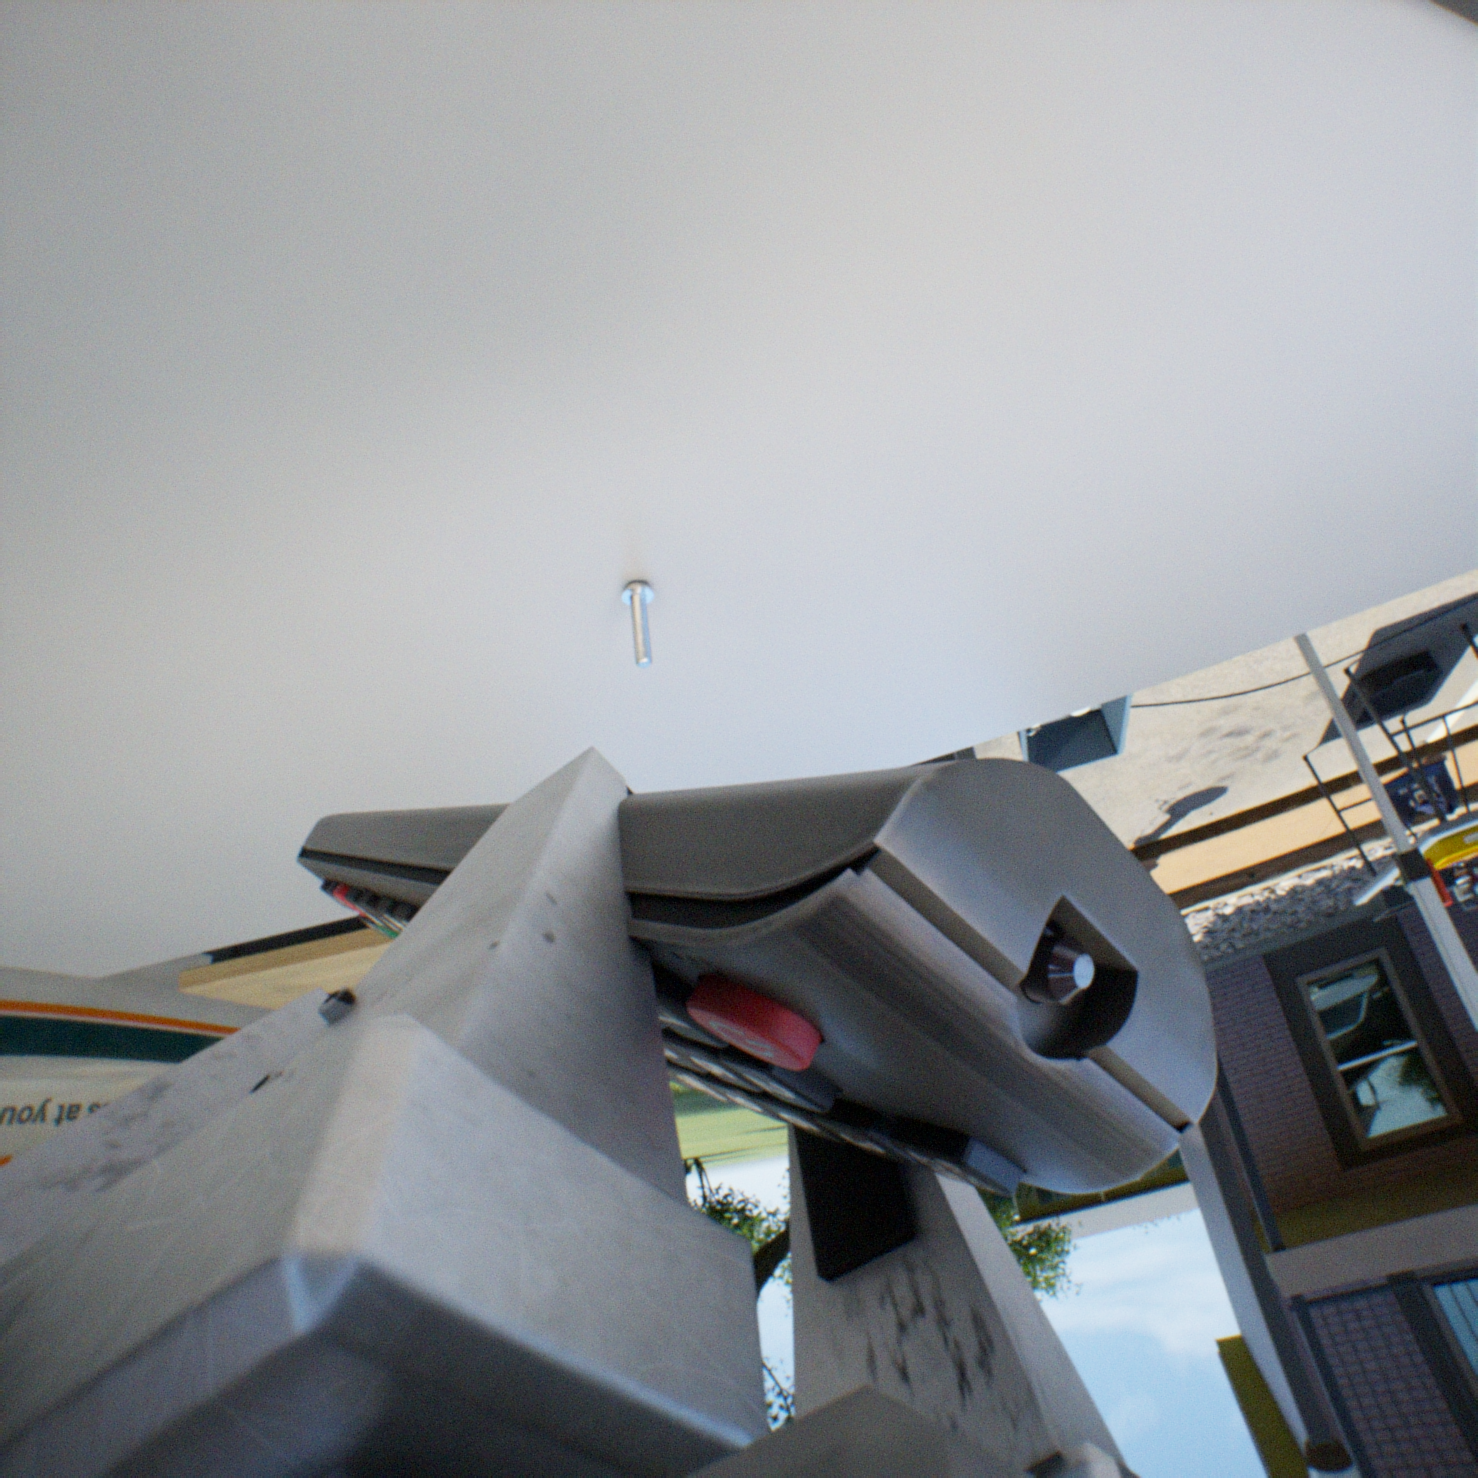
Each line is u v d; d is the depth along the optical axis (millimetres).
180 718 475
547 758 592
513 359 327
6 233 241
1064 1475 54
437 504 381
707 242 304
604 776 83
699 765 642
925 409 392
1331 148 309
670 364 345
